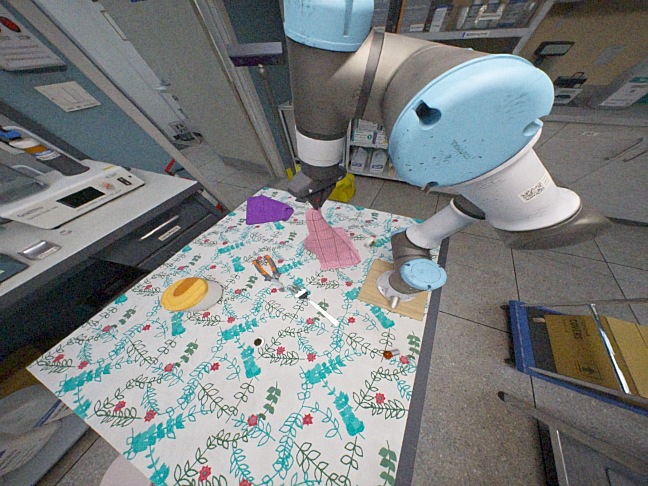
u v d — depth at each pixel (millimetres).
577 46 1034
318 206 361
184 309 429
